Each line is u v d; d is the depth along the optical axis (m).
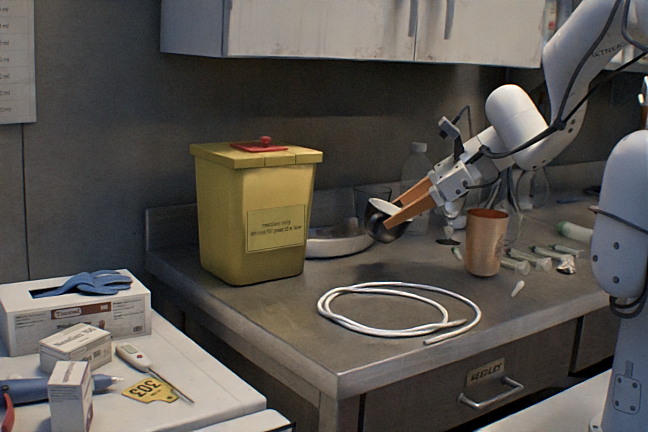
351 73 1.570
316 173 1.572
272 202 1.181
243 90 1.415
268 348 1.024
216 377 0.977
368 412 0.973
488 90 1.858
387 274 1.294
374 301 1.158
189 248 1.381
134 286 1.103
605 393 1.058
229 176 1.135
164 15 1.258
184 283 1.226
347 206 1.626
